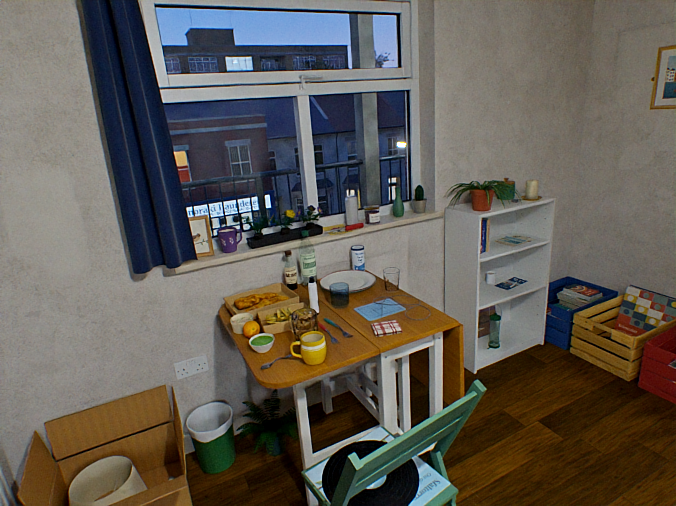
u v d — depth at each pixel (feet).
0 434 5.585
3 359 5.393
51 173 5.150
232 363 6.875
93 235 5.518
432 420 3.428
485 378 8.134
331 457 4.560
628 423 6.769
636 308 8.805
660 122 8.024
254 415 6.808
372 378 8.271
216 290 6.455
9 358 5.421
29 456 5.188
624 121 8.583
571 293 9.646
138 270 5.573
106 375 6.019
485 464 6.208
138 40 5.118
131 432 6.252
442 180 7.941
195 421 6.557
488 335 9.182
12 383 5.505
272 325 5.335
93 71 5.096
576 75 8.897
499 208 7.663
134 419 6.232
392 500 4.006
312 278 5.648
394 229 7.708
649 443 6.357
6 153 4.907
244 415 6.917
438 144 7.697
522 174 8.877
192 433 6.148
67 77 4.995
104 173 5.405
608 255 9.441
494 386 7.887
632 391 7.480
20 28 4.699
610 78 8.652
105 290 5.744
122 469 6.082
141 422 6.289
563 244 10.086
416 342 5.400
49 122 5.021
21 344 5.444
